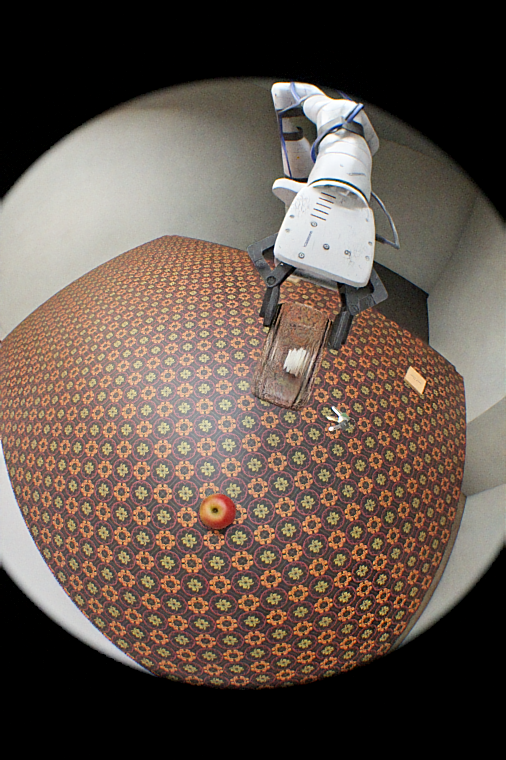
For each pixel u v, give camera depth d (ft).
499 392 1.587
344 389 1.593
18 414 1.234
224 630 0.611
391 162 4.741
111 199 3.025
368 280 0.540
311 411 1.471
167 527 0.984
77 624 0.344
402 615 0.518
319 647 0.494
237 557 0.915
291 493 1.146
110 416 1.354
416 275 8.571
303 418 1.438
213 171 4.380
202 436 1.331
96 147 1.634
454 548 2.022
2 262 1.713
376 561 0.845
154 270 2.626
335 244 0.509
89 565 0.728
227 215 6.223
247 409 1.460
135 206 3.663
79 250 3.300
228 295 2.233
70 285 2.576
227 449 1.292
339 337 0.601
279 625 0.638
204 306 2.100
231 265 2.700
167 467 1.196
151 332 1.858
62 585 0.555
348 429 1.397
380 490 1.133
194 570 0.848
